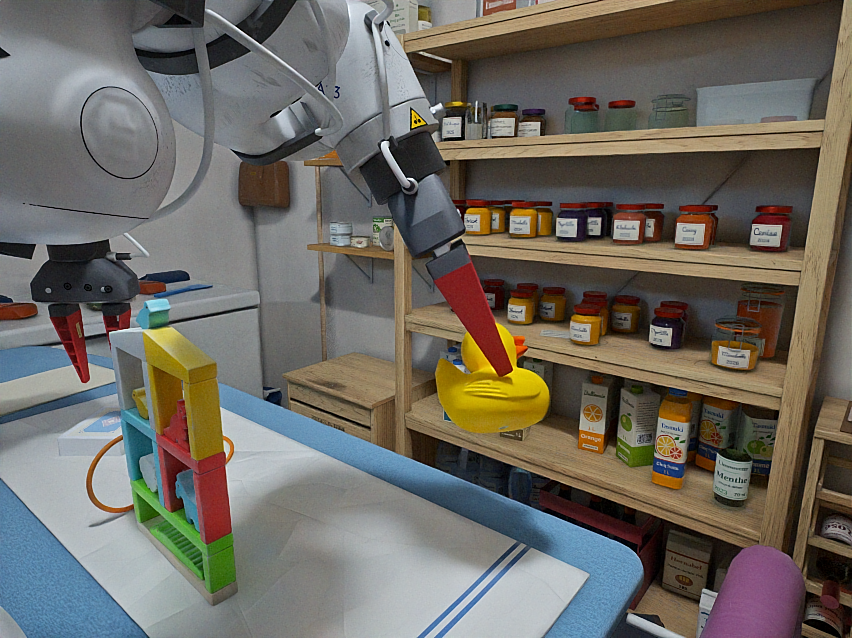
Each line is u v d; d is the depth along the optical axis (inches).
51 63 6.80
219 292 78.86
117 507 20.83
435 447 83.57
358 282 91.78
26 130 6.64
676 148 46.34
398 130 14.73
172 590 16.57
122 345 17.25
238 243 105.45
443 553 18.28
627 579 17.32
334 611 15.78
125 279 23.98
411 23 69.23
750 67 52.76
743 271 44.75
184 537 17.71
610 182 62.92
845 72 38.48
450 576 17.23
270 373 112.58
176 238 95.96
